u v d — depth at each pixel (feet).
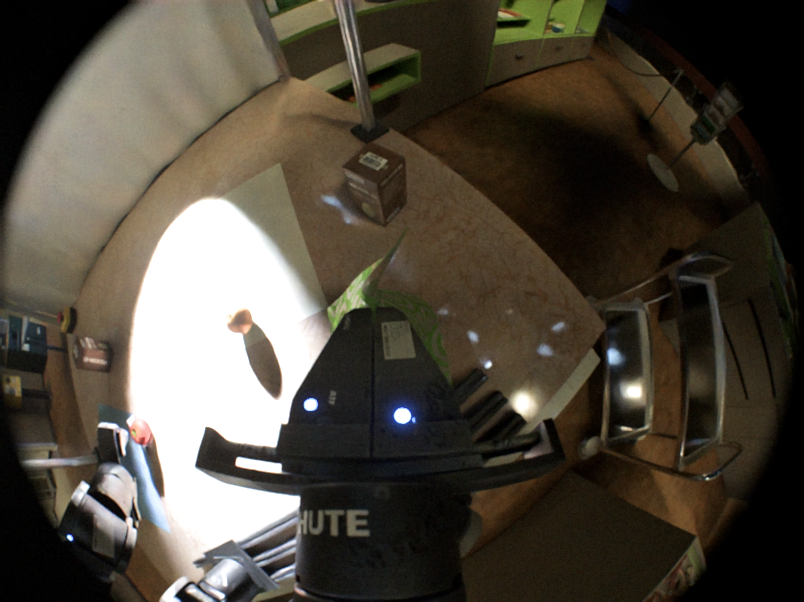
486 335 1.220
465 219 1.367
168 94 1.232
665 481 2.938
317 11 2.309
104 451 0.494
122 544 0.224
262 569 0.950
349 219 1.412
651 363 3.064
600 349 3.882
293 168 1.547
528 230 4.489
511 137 5.086
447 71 4.219
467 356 1.204
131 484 0.519
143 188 1.712
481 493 3.505
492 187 4.750
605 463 3.356
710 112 1.801
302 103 1.751
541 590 1.569
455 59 3.981
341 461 0.272
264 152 1.623
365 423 0.315
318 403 0.335
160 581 2.709
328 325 1.282
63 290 1.327
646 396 2.971
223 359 1.276
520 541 2.721
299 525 0.204
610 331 3.294
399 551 0.165
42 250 0.900
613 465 3.316
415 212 1.395
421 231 1.365
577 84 5.829
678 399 3.387
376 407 0.333
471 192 1.407
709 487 2.426
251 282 1.368
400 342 0.418
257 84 1.858
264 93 1.887
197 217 1.536
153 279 1.456
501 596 1.861
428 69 3.920
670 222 4.362
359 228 1.394
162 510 1.036
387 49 2.887
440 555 0.172
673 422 3.283
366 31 2.522
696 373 1.577
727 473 2.131
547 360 1.168
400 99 4.294
